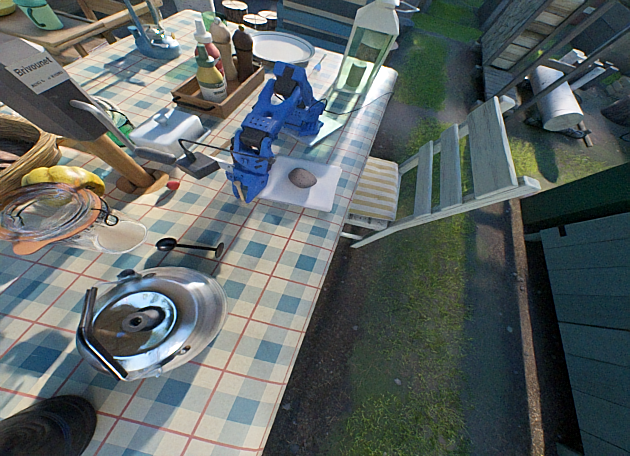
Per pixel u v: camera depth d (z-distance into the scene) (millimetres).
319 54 830
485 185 508
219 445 286
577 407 911
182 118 482
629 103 2391
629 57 3231
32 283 343
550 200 1431
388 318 1081
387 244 1283
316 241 449
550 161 1954
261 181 382
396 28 548
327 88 728
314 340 985
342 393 907
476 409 935
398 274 1203
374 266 1204
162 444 280
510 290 1263
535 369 1073
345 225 1302
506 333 1137
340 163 566
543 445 929
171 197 450
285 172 508
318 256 435
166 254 395
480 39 2835
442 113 2062
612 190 1155
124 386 302
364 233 1296
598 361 914
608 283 990
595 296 1010
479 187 521
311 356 954
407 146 1742
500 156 508
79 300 342
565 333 1048
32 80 212
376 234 931
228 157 524
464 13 3638
